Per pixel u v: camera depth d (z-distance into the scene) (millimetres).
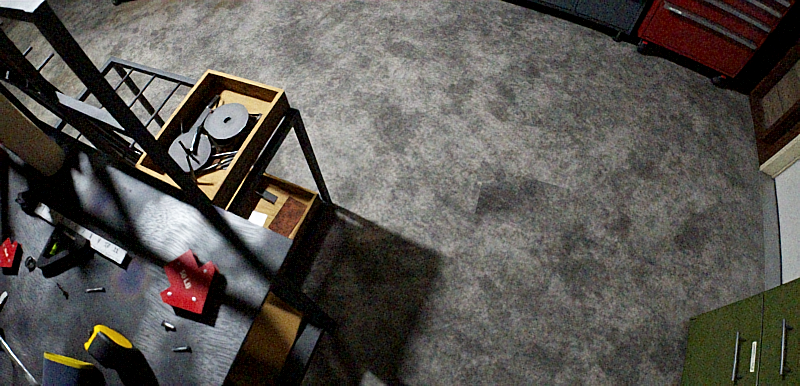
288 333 1200
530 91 1937
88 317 560
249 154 989
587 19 2082
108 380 515
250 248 623
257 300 584
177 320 566
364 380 1338
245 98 1114
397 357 1376
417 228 1604
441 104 1893
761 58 1987
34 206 658
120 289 586
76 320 556
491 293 1480
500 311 1448
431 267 1530
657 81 1999
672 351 1344
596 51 2092
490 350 1382
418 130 1823
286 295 824
